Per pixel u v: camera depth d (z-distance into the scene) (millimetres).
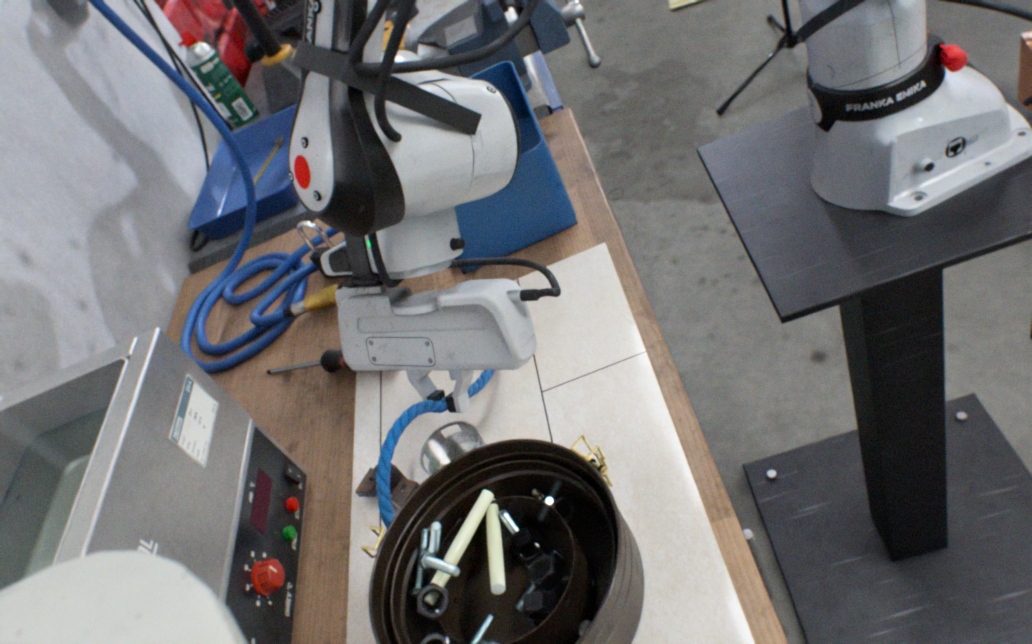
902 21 698
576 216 972
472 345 674
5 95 1051
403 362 715
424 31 1592
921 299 948
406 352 710
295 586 713
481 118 567
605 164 2652
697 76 2811
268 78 1521
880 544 1433
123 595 225
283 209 1286
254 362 1022
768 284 810
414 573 650
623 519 599
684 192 2382
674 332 2005
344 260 691
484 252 956
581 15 1242
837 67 741
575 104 3014
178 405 649
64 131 1143
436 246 656
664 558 612
